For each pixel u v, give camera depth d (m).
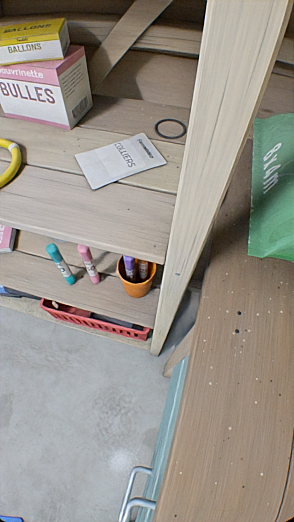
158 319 0.572
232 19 0.105
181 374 0.452
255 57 0.116
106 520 0.807
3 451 0.913
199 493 0.238
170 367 0.772
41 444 0.935
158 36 0.390
